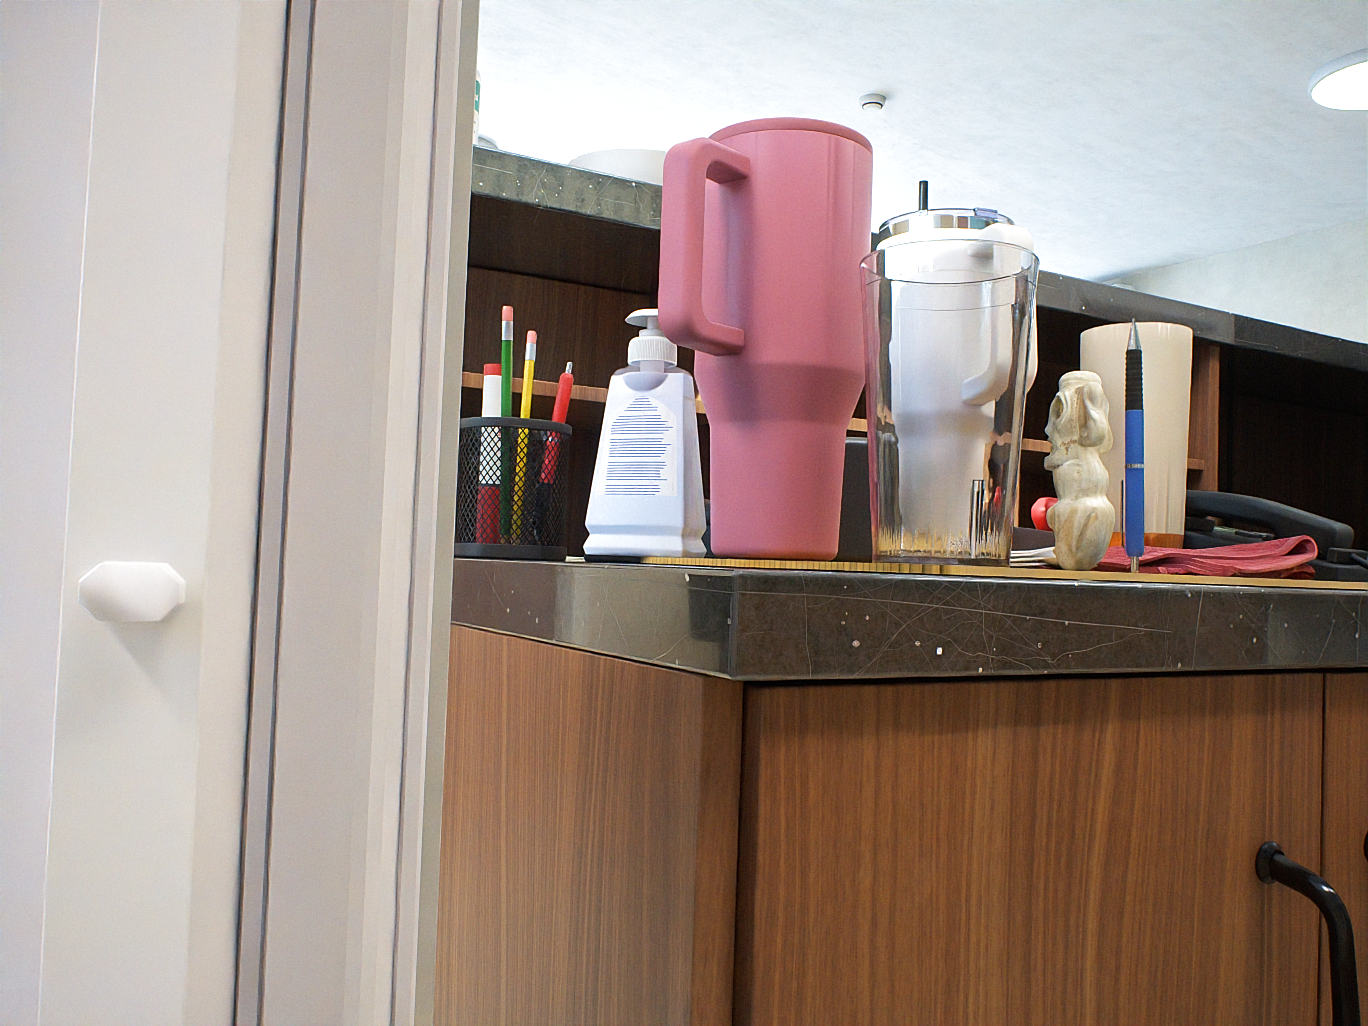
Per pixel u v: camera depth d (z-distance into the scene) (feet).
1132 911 1.684
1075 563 1.795
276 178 0.651
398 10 0.649
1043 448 3.943
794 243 2.010
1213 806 1.779
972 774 1.534
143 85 0.539
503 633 1.981
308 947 0.625
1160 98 15.034
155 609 0.520
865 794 1.444
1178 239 21.207
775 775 1.378
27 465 0.613
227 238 0.550
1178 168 17.560
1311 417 5.751
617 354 3.838
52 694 0.613
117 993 0.524
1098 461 1.795
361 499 0.636
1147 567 2.127
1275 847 1.834
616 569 1.595
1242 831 1.814
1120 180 18.196
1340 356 4.713
